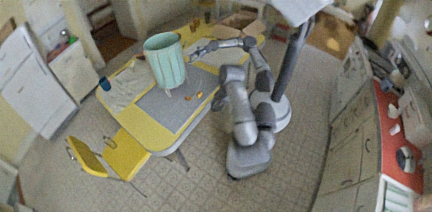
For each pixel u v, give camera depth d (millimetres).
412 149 533
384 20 1563
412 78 766
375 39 1906
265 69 834
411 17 776
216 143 1591
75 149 621
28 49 714
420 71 671
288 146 1571
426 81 581
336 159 1148
